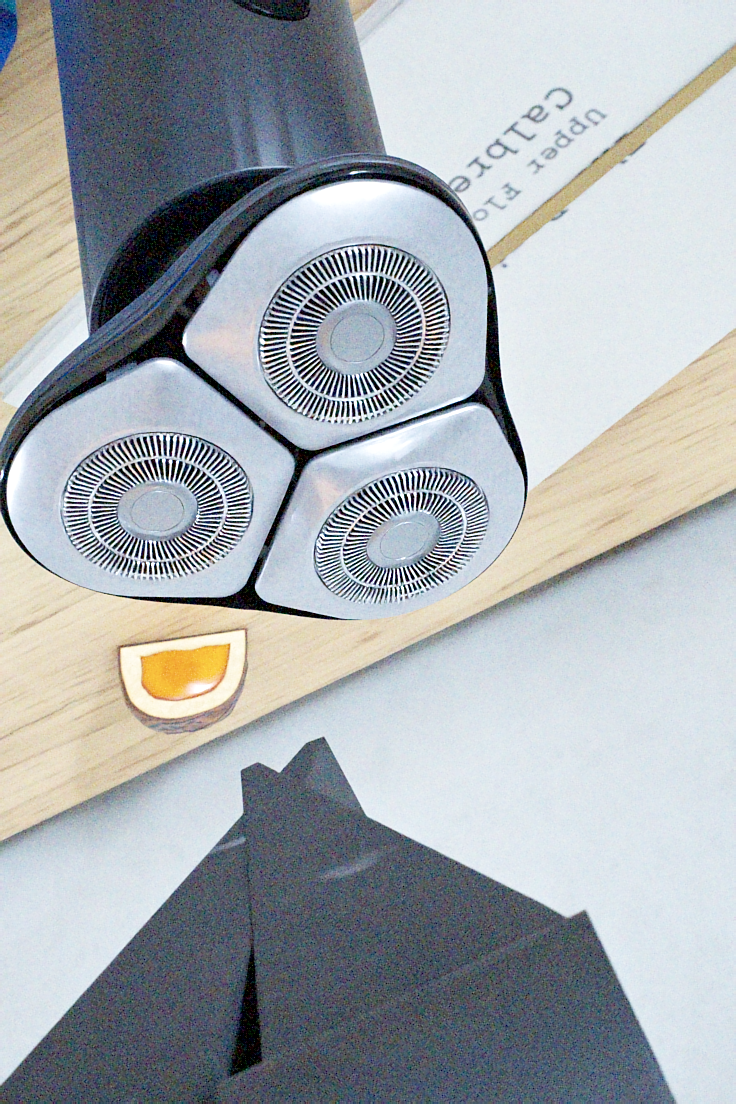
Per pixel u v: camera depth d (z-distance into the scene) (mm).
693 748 538
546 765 557
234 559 258
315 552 260
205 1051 126
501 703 572
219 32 275
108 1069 129
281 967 132
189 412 244
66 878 618
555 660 570
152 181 263
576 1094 97
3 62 379
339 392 249
